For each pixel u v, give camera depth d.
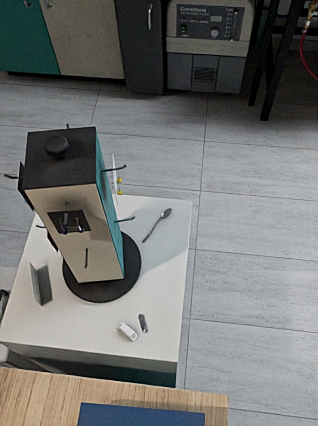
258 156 2.024
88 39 2.001
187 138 2.091
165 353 0.811
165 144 2.073
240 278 1.704
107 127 2.138
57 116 2.183
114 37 1.973
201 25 1.844
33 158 0.562
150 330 0.834
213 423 0.641
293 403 1.462
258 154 2.031
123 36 1.881
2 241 1.810
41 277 0.896
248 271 1.719
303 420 1.434
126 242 0.923
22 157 2.047
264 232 1.810
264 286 1.684
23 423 0.646
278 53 1.779
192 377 1.512
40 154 0.565
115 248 0.730
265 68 2.343
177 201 0.989
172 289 0.877
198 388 1.492
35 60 2.156
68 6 1.857
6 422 0.647
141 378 1.086
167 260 0.912
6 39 2.059
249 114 2.167
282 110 2.177
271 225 1.828
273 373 1.514
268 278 1.702
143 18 1.788
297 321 1.609
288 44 1.726
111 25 1.917
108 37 1.977
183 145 2.068
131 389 0.668
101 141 2.090
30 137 0.581
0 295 1.067
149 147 2.065
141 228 0.954
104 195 0.624
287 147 2.050
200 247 1.779
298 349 1.555
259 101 2.213
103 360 0.890
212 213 1.864
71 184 0.539
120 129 2.129
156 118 2.164
